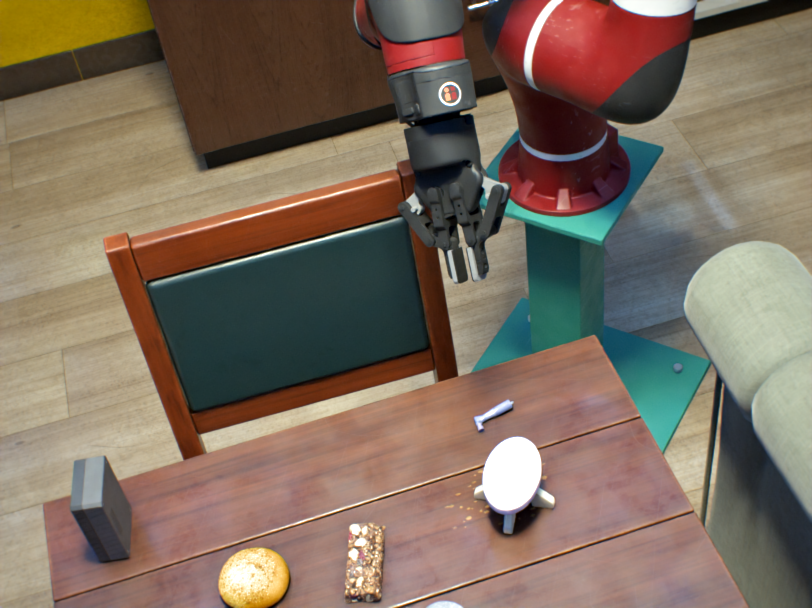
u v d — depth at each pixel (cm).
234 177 297.8
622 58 151.9
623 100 155.1
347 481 140.4
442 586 129.7
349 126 303.7
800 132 285.5
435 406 146.4
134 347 262.5
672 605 125.1
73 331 267.9
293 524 137.2
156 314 160.3
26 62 324.8
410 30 122.6
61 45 324.8
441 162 125.3
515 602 127.4
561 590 127.7
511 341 249.7
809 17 315.5
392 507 137.2
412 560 132.3
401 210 131.8
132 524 139.7
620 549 130.3
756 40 311.4
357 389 176.7
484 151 293.8
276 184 294.2
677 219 270.4
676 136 289.5
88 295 275.2
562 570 129.3
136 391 253.8
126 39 328.1
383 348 172.4
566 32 157.3
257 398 173.2
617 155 193.2
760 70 302.9
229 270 158.1
